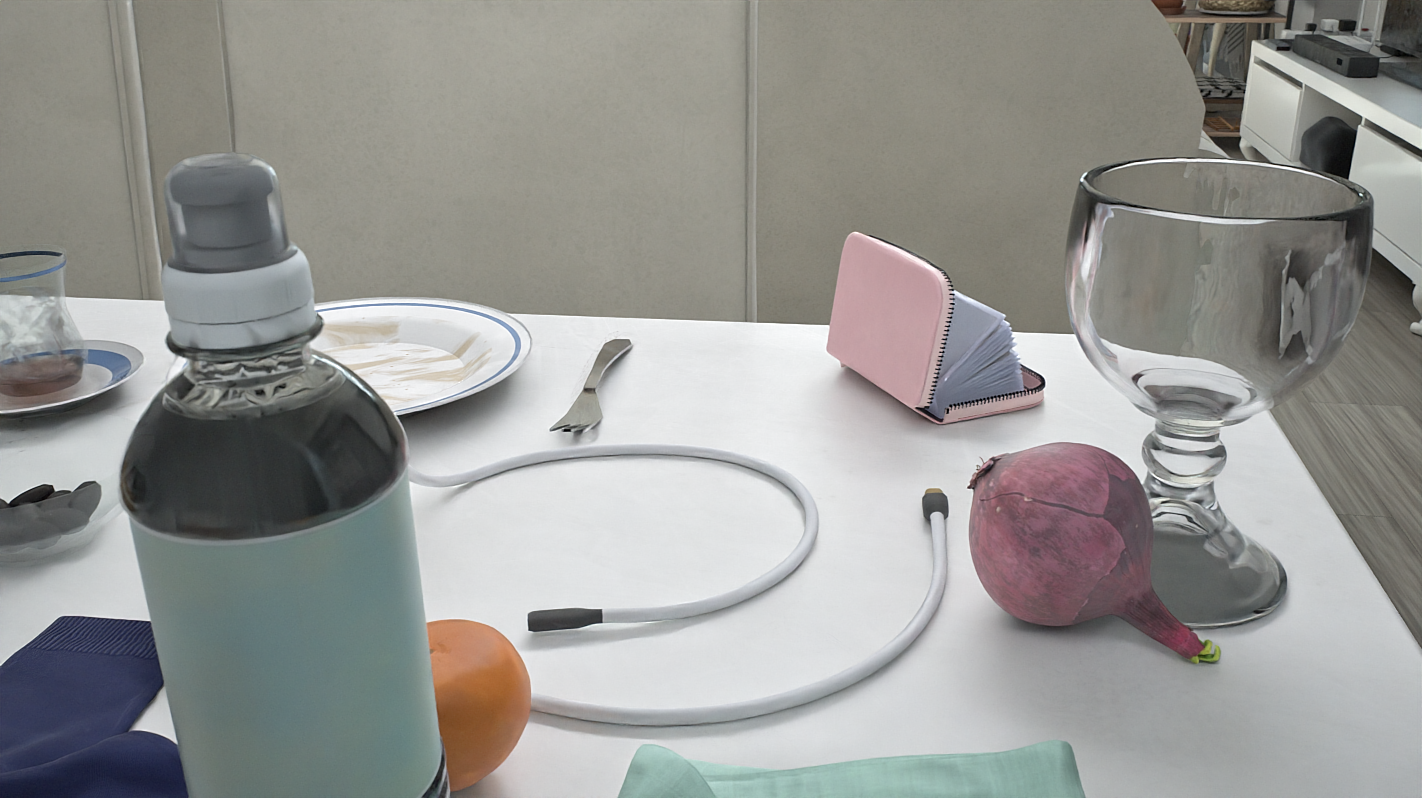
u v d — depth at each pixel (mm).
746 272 1117
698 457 661
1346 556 557
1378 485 2282
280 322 264
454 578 551
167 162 1970
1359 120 3936
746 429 693
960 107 1742
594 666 488
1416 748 436
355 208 1140
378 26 1096
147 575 274
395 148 1120
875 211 1835
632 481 636
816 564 557
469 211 1126
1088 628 507
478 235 1130
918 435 683
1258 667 481
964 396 698
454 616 523
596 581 547
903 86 1739
